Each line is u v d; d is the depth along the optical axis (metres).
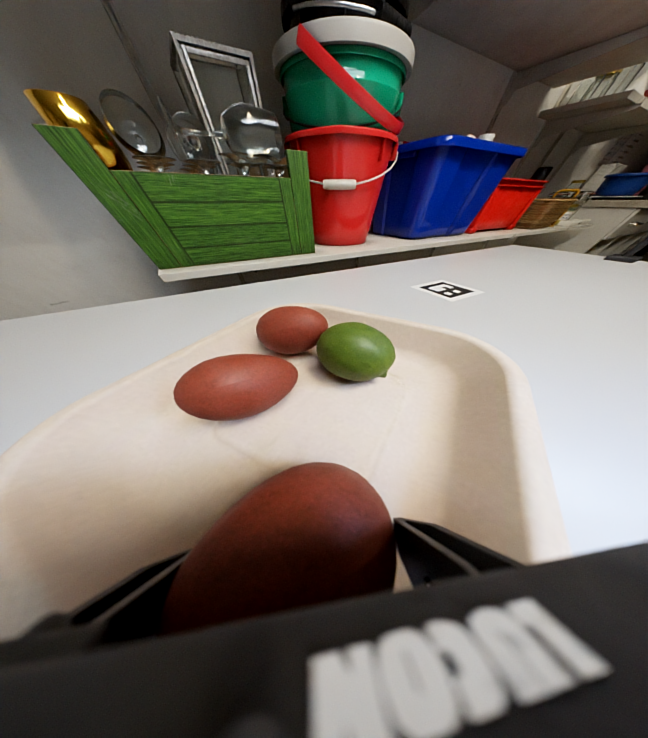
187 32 0.340
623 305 0.280
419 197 0.550
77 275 0.523
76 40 0.307
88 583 0.059
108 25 0.309
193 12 0.329
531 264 0.460
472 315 0.256
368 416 0.132
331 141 0.368
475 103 0.626
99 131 0.243
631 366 0.177
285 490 0.057
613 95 0.617
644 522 0.091
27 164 0.369
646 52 0.522
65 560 0.063
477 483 0.087
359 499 0.060
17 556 0.060
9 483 0.076
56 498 0.080
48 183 0.395
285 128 0.482
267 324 0.141
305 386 0.153
